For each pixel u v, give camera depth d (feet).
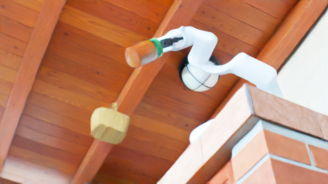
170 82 8.050
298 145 2.711
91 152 8.456
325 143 2.939
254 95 2.855
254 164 2.551
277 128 2.751
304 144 2.759
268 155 2.475
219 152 2.920
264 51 7.751
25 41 7.101
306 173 2.514
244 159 2.674
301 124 2.902
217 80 7.923
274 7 7.384
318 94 6.479
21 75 7.041
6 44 7.077
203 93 8.321
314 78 6.739
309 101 6.617
